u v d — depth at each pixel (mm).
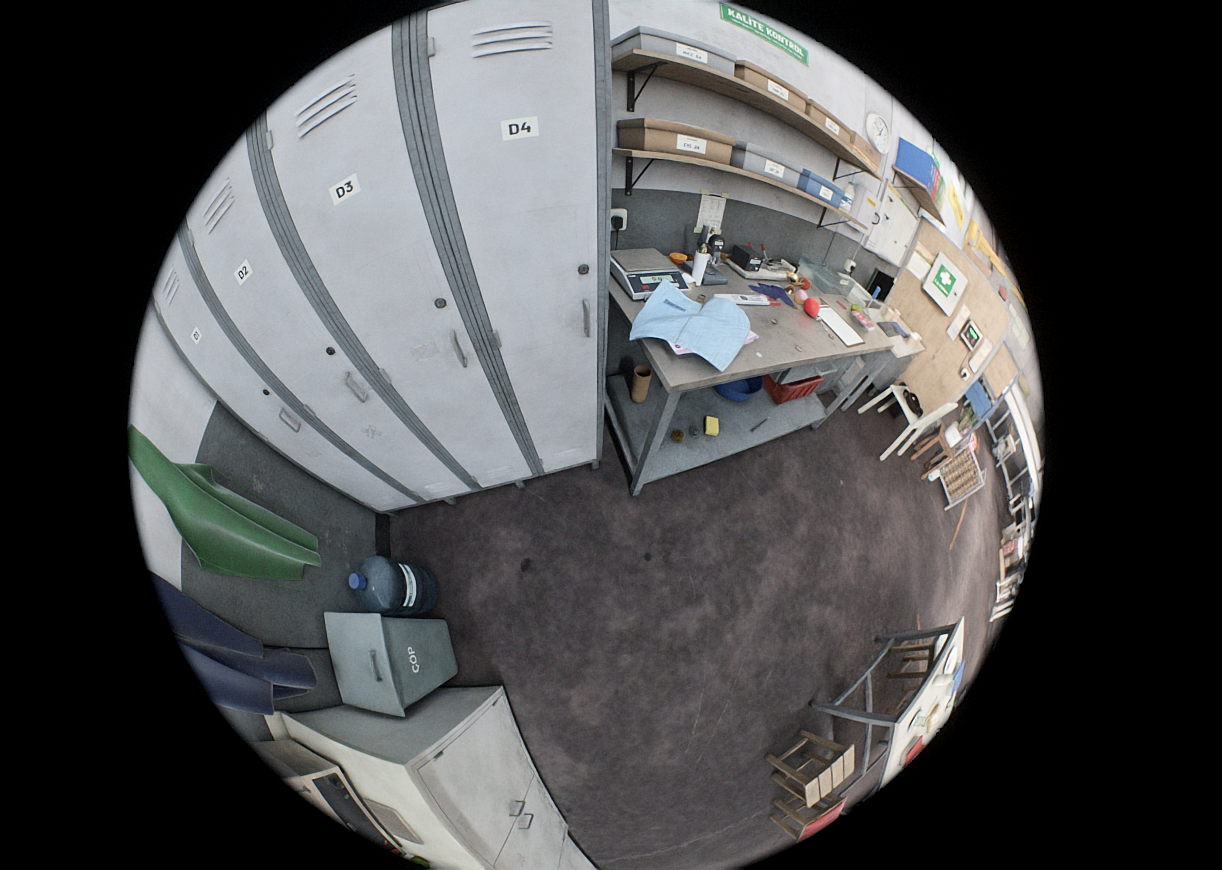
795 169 472
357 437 734
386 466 916
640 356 1535
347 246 307
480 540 1303
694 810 396
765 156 453
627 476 1469
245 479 428
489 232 412
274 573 446
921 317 1062
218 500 252
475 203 354
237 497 349
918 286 957
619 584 1187
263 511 448
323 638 532
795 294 847
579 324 670
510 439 1017
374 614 616
